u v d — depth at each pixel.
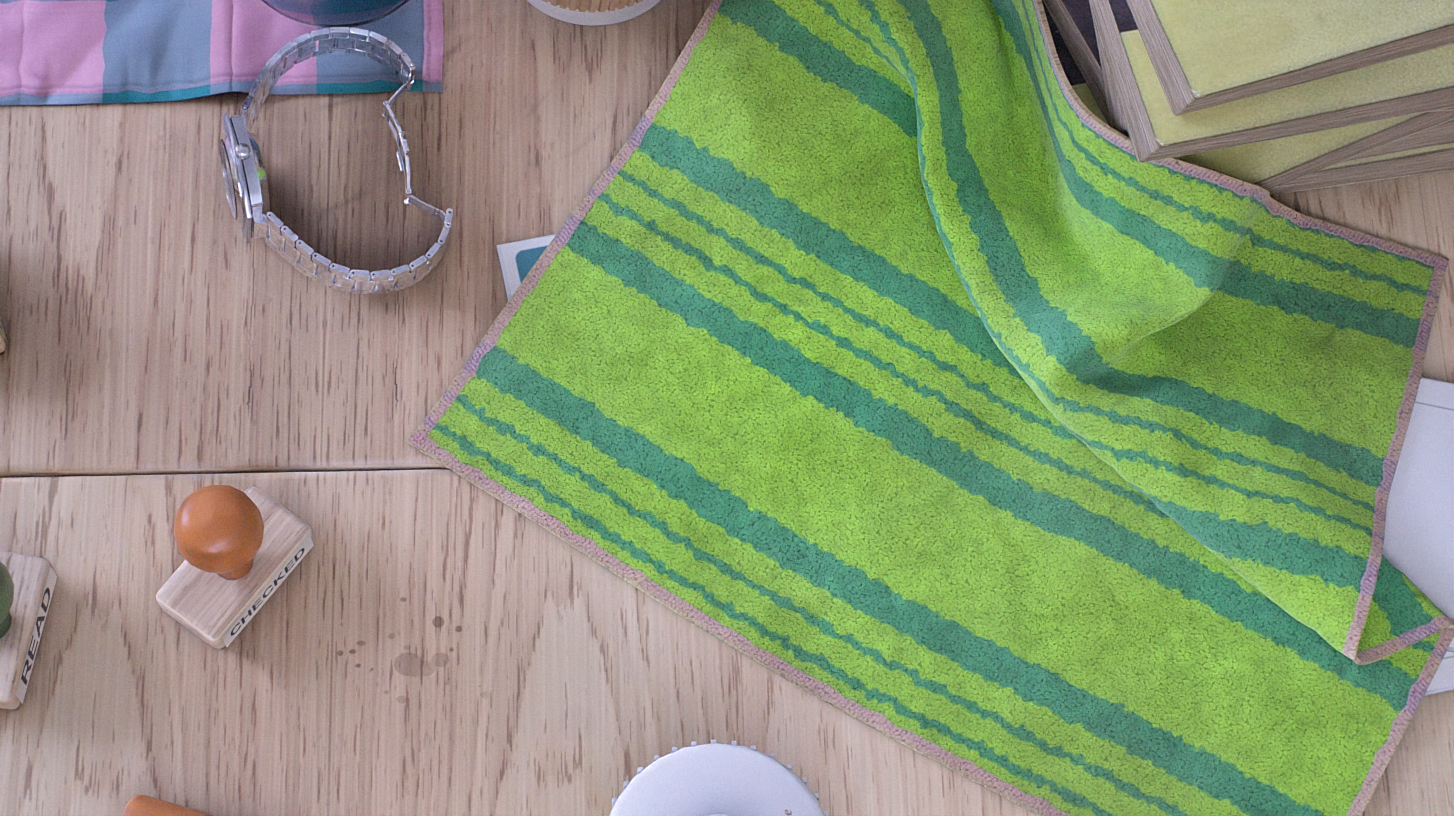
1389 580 0.967
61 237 1.024
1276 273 1.025
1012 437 0.999
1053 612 0.973
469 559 0.979
